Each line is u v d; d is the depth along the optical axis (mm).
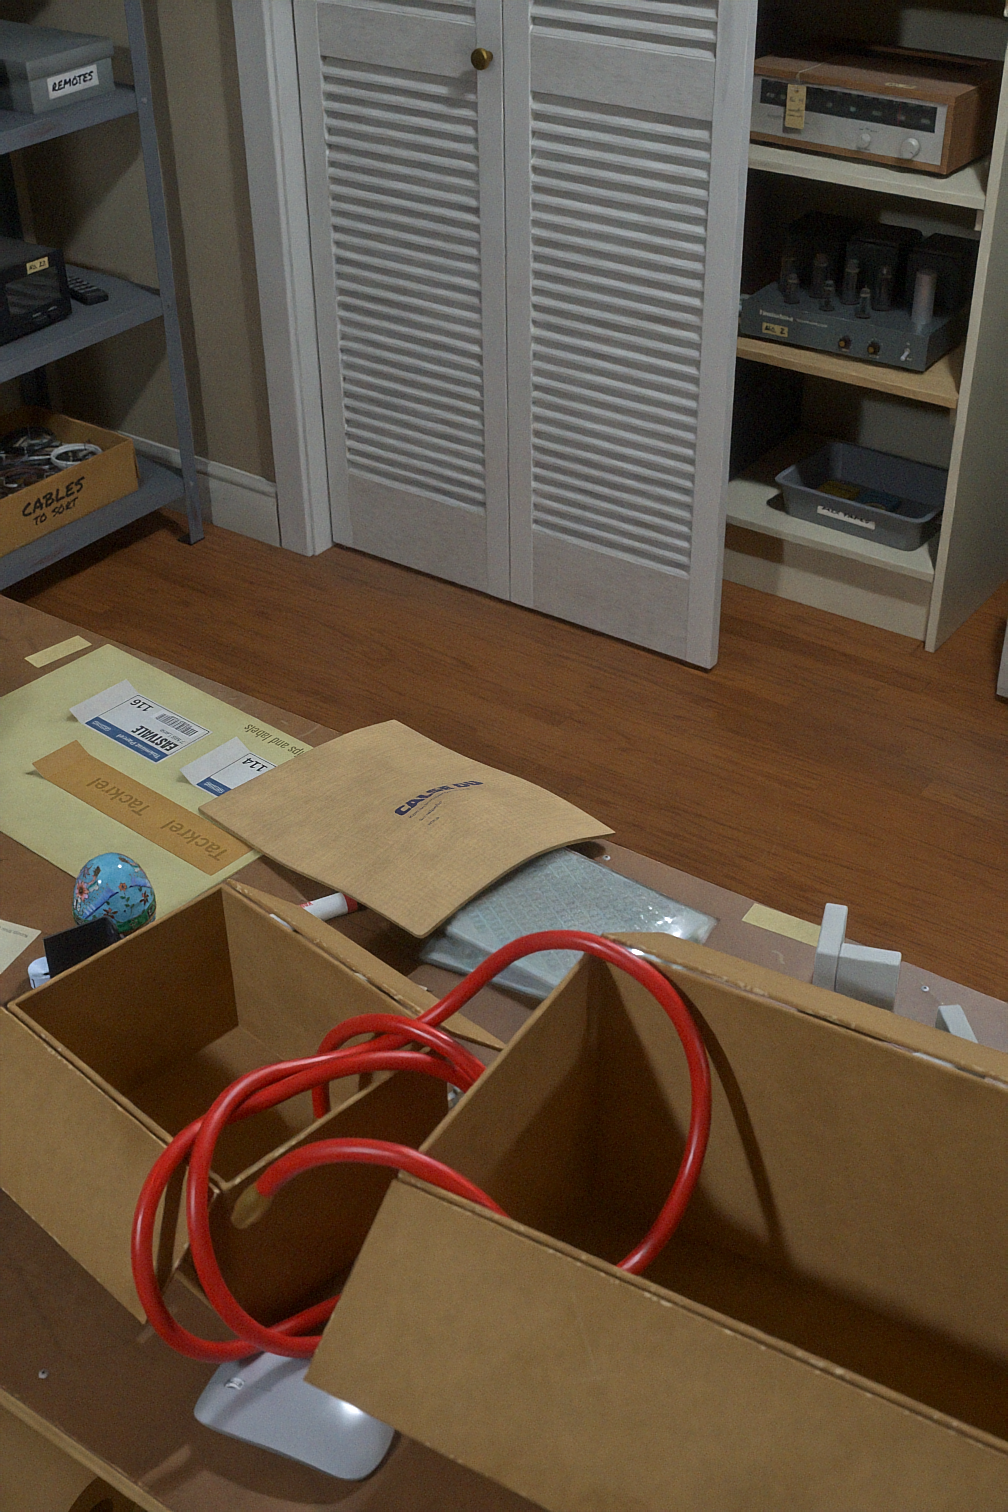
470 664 3371
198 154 3408
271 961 1220
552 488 3346
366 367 3475
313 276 3452
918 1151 999
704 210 2890
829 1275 1087
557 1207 1112
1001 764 3076
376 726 1628
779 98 3129
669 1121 1093
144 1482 1001
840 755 3105
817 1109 1024
